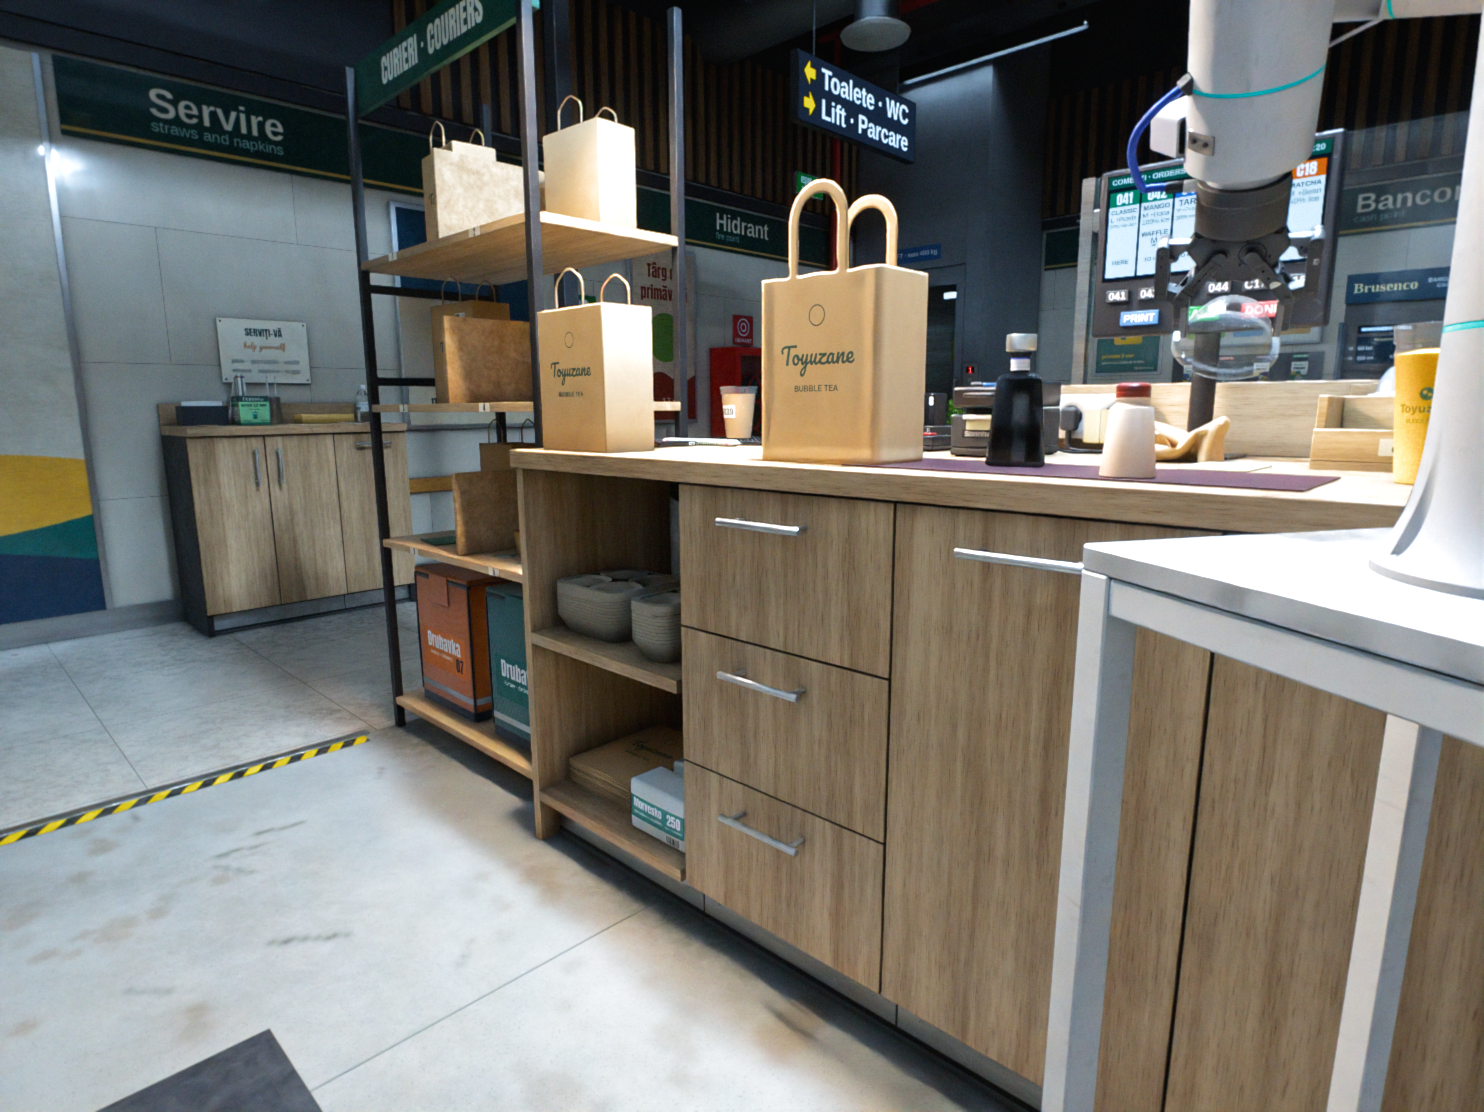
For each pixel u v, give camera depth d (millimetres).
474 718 2363
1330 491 832
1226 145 675
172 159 3675
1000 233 6531
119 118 3515
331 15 4046
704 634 1422
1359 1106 634
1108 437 972
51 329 3424
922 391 1253
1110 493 903
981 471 1069
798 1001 1388
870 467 1184
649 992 1411
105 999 1390
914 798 1159
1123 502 895
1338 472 1066
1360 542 508
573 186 2079
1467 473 373
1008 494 986
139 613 3789
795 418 1285
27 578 3466
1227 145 675
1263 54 620
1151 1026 963
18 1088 1203
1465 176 383
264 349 4021
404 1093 1201
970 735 1083
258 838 1922
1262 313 1235
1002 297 6676
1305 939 839
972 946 1124
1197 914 911
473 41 1846
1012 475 1038
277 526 3753
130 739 2503
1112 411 967
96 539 3622
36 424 3427
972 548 1045
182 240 3740
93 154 3474
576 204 2081
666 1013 1362
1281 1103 874
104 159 3502
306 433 3777
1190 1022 931
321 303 4198
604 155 2018
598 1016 1355
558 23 2641
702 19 5550
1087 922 531
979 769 1080
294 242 4074
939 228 6631
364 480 4009
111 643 3541
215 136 3774
